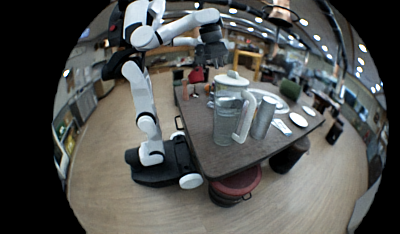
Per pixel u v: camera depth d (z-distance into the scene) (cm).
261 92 91.4
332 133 146.6
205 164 34.2
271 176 108.0
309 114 71.9
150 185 78.9
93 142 101.4
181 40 58.7
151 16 22.4
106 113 168.2
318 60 400.7
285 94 90.8
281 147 42.3
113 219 41.6
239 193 53.3
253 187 56.1
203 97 69.4
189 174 83.7
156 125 69.7
